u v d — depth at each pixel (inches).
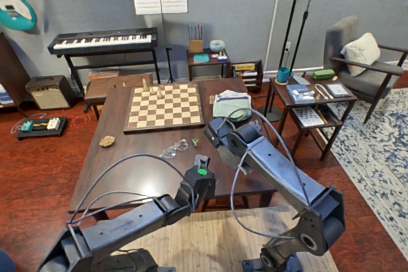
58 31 88.63
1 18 79.95
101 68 100.64
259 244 32.05
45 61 96.09
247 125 21.78
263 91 105.82
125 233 19.09
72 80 98.38
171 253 31.57
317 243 17.19
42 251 57.59
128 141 43.01
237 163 23.58
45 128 88.50
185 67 104.28
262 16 92.31
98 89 78.18
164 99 51.14
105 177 37.18
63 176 74.30
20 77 92.66
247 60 104.95
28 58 94.55
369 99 82.02
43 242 59.20
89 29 89.24
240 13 90.70
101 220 38.50
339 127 65.00
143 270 24.34
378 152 76.90
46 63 96.72
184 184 23.29
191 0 85.83
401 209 62.19
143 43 80.54
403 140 80.49
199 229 33.86
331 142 69.26
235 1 87.55
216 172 37.18
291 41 100.78
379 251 55.05
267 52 102.76
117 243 18.56
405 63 114.30
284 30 97.11
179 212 22.67
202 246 32.11
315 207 17.10
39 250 57.79
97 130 45.54
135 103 50.40
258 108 95.56
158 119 46.16
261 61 97.57
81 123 93.41
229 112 46.22
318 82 70.03
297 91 65.26
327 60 86.23
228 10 89.50
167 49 86.41
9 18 80.14
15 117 97.73
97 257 17.71
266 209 35.79
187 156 39.85
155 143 42.39
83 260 16.28
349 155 76.39
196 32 94.06
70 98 100.61
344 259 54.04
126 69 102.12
